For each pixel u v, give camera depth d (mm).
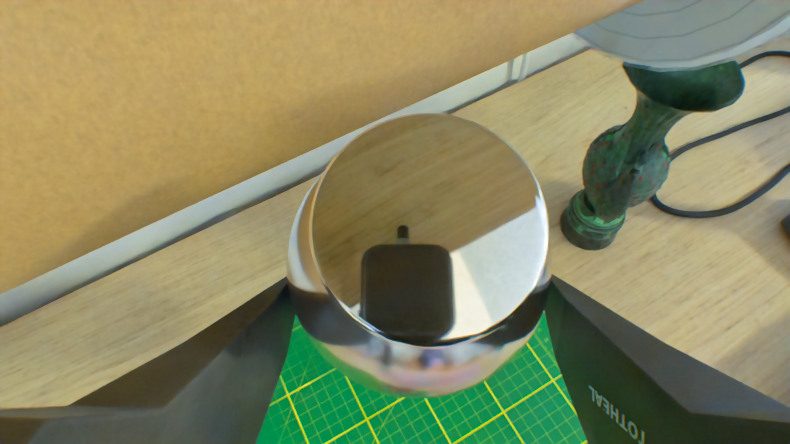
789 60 553
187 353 87
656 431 76
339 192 76
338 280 73
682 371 78
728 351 385
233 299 437
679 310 405
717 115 515
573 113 529
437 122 78
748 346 386
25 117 81
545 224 74
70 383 405
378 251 73
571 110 531
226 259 459
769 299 405
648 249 437
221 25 88
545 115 530
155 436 70
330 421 374
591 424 98
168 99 92
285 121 112
